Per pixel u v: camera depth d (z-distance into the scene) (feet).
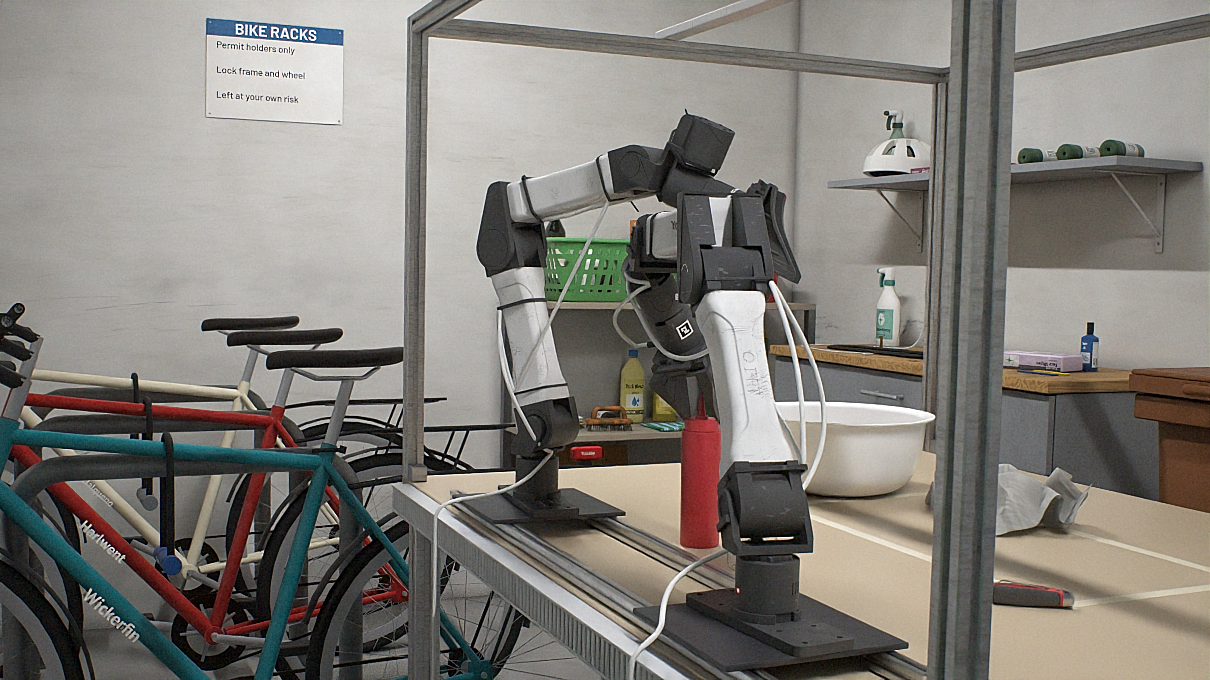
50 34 11.806
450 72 13.402
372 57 13.056
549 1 13.792
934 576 2.713
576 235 14.114
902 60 13.221
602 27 14.065
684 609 4.143
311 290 12.973
